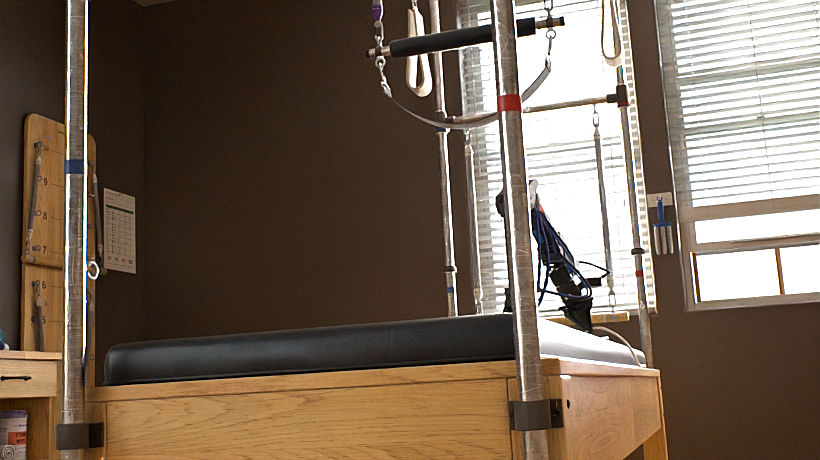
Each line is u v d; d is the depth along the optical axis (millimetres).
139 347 1404
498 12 1233
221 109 5262
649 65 4561
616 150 4607
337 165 4991
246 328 5012
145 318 5211
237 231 5116
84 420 1358
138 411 1359
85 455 1372
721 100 4480
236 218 5130
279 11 5242
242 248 5091
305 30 5173
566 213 4646
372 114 4973
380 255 4841
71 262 1380
